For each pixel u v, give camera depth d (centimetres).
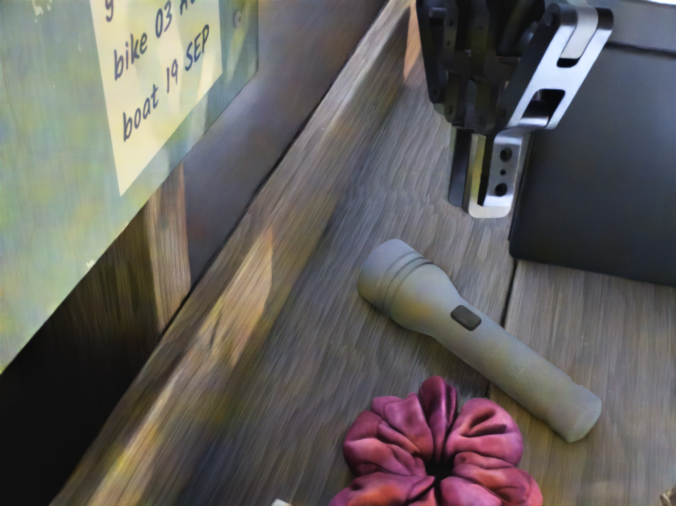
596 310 59.0
